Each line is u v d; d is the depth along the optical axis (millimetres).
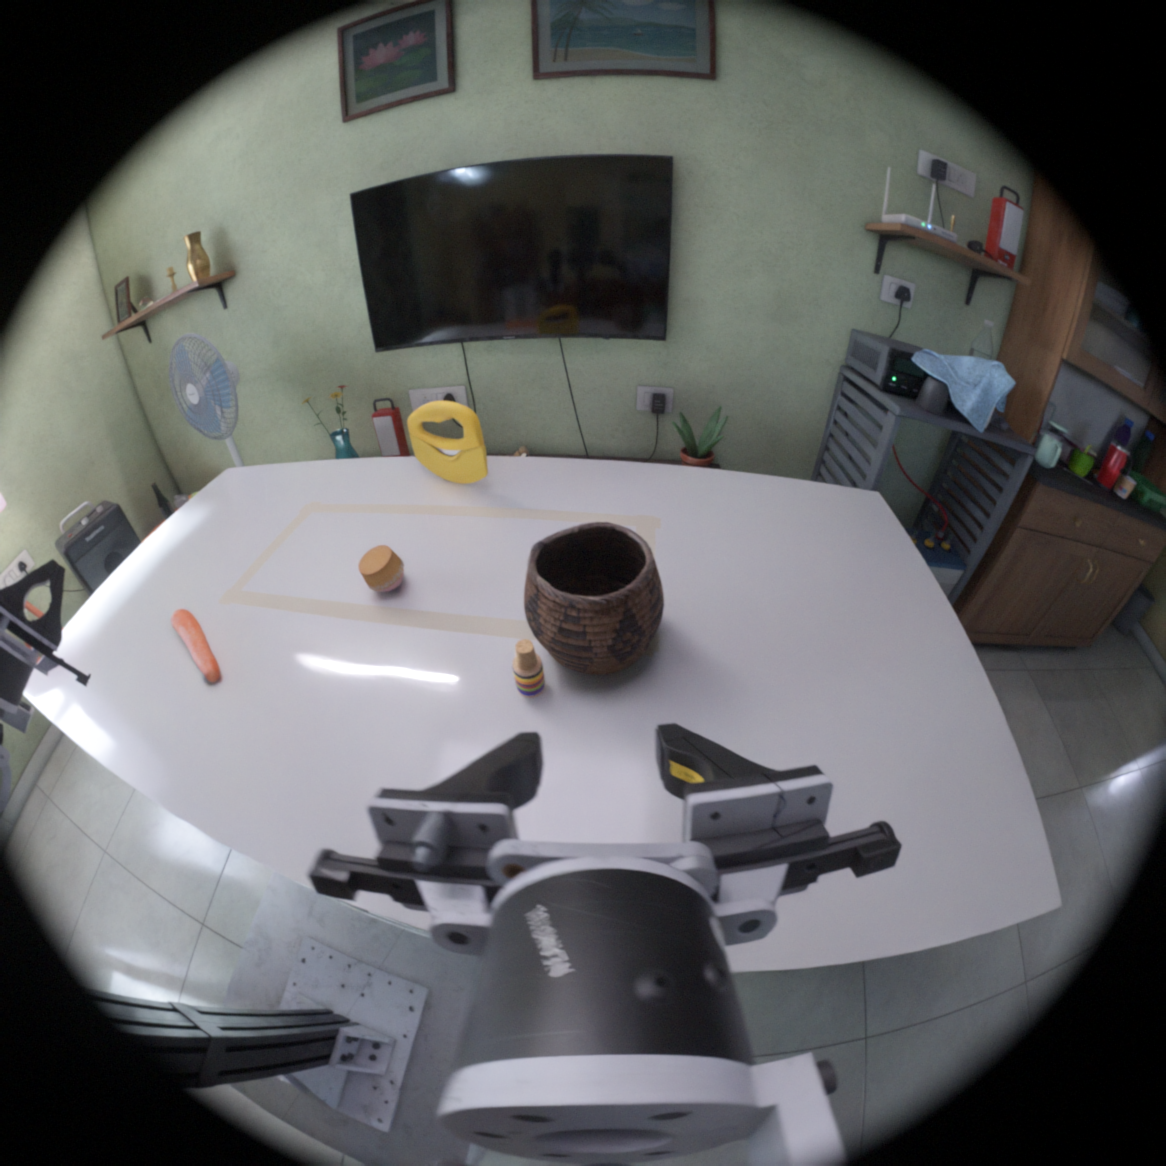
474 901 97
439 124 781
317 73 593
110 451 1341
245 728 428
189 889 823
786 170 784
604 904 71
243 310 1188
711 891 87
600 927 65
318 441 1596
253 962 434
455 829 111
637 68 632
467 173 856
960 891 266
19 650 192
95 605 595
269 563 661
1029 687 1246
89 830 854
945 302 913
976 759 365
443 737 434
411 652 518
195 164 730
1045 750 1031
